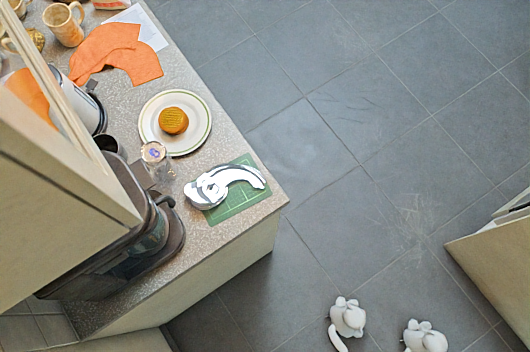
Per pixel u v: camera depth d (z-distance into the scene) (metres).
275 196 1.087
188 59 2.259
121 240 0.725
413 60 2.228
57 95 0.552
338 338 1.784
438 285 1.885
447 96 2.162
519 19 2.290
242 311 1.870
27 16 1.270
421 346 1.698
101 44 1.230
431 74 2.201
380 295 1.878
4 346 0.717
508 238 1.471
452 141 2.088
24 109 0.319
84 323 1.004
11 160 0.289
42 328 0.871
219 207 1.079
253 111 2.160
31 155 0.298
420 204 1.997
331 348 1.817
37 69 0.558
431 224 1.968
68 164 0.344
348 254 1.935
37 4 1.282
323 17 2.320
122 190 0.550
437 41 2.260
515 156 2.058
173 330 1.852
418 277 1.898
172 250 1.012
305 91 2.187
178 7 2.360
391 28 2.290
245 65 2.241
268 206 1.080
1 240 0.371
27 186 0.325
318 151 2.087
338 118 2.138
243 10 2.345
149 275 1.034
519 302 1.647
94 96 1.159
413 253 1.930
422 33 2.277
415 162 2.060
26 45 0.576
